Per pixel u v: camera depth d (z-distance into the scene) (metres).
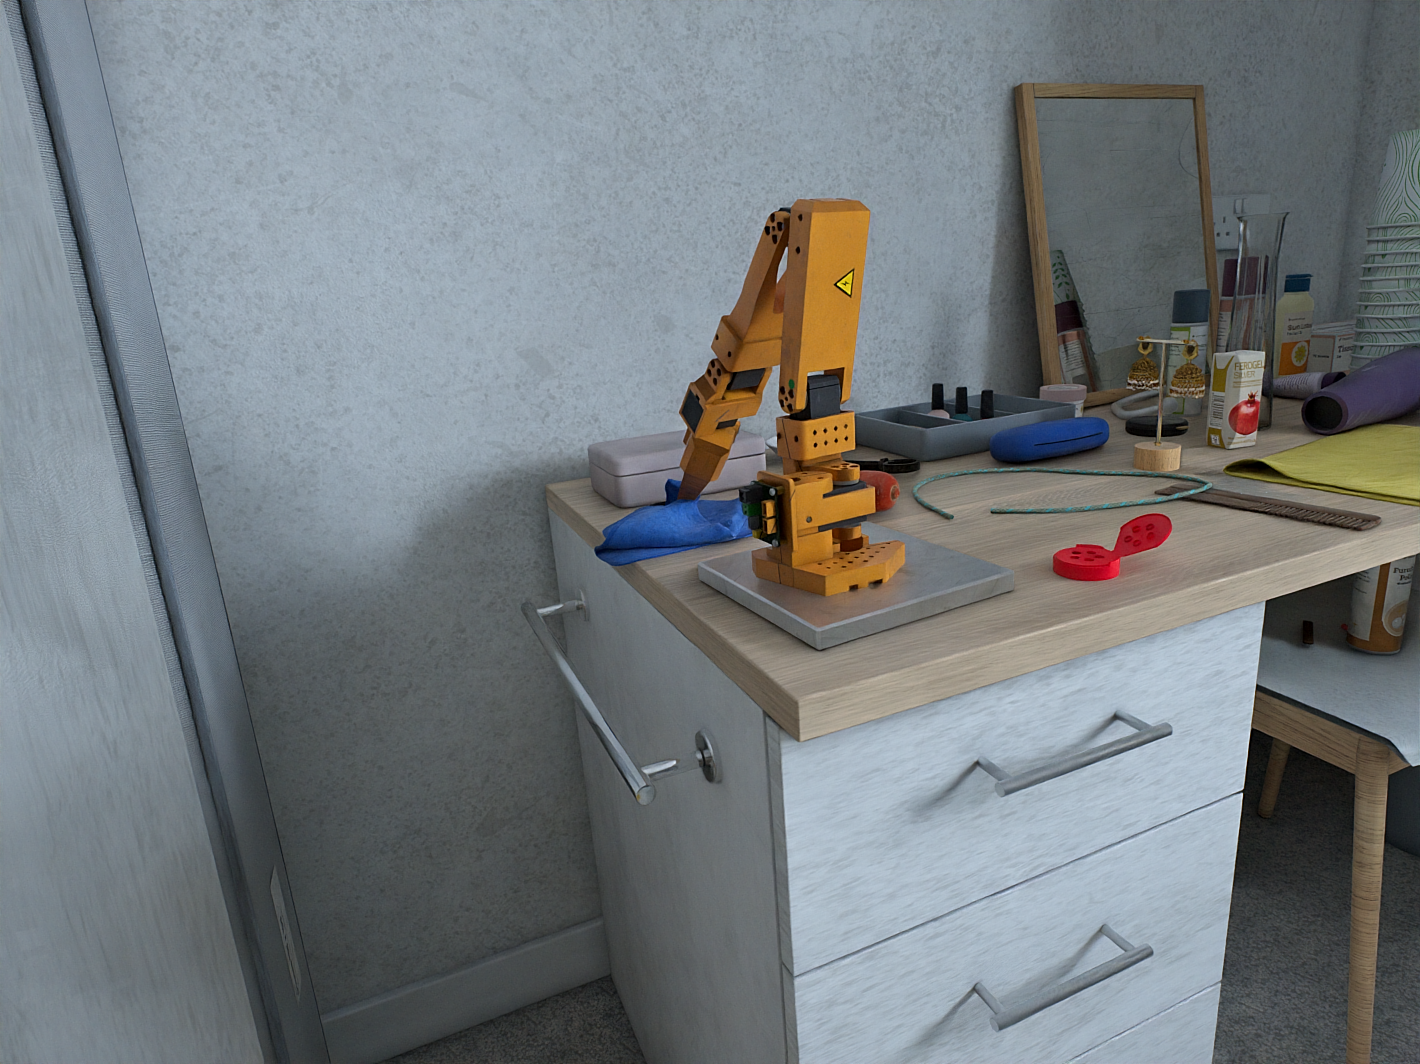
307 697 1.032
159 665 0.695
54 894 0.684
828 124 1.126
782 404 0.632
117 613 0.680
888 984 0.612
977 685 0.537
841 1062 0.612
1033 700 0.604
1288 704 1.076
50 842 0.680
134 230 0.787
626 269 1.065
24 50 0.623
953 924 0.625
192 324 0.898
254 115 0.878
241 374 0.926
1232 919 1.298
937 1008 0.640
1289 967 1.205
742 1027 0.697
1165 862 0.712
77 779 0.683
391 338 0.977
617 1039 1.175
